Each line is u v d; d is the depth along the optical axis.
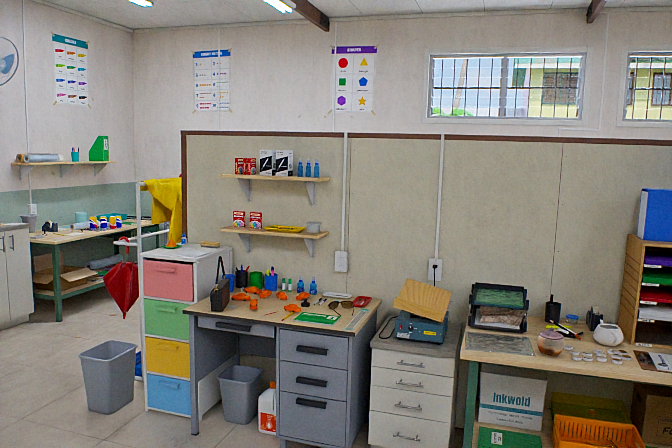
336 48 5.612
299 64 5.757
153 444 2.811
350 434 2.656
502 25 5.098
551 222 2.766
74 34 5.458
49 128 5.245
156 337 3.072
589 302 2.760
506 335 2.516
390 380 2.636
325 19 5.449
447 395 2.559
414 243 2.998
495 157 2.809
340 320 2.683
